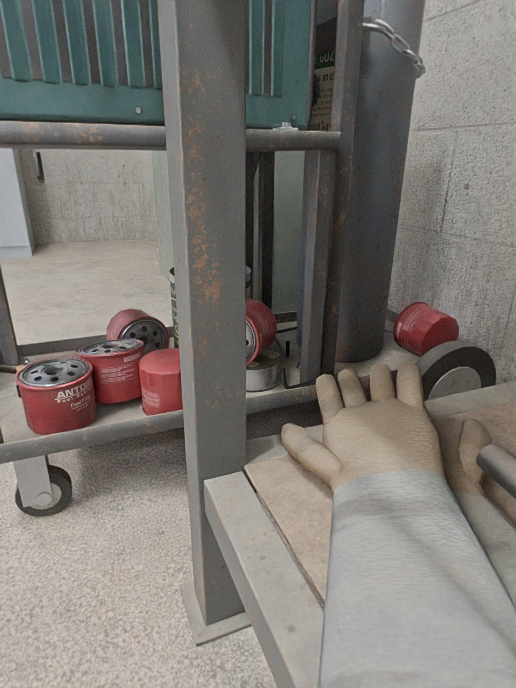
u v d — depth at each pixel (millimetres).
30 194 2654
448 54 885
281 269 1220
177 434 872
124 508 687
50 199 2702
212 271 360
